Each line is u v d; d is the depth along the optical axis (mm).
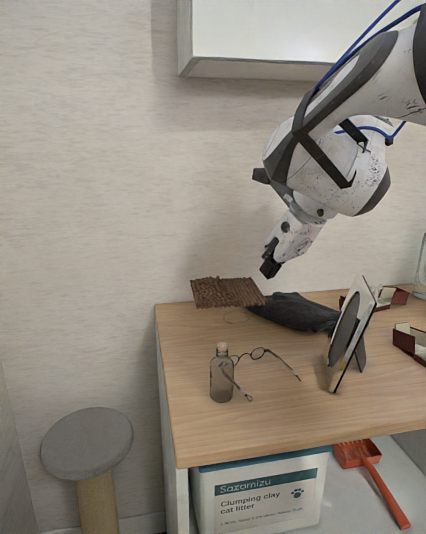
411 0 654
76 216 866
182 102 830
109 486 876
